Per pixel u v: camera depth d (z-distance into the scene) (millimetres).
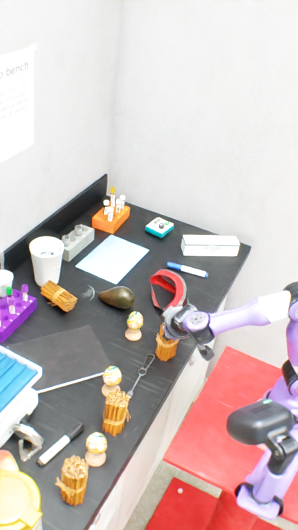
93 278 1574
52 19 1297
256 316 966
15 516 795
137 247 1728
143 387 1259
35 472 1038
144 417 1187
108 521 1393
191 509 1927
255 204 1775
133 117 1803
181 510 1919
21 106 1316
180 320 1023
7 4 1120
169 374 1304
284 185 1693
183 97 1685
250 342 2104
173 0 1530
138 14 1600
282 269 1862
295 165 1641
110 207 1750
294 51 1460
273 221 1779
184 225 1884
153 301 1510
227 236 1768
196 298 1559
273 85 1539
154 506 1933
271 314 964
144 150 1854
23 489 836
